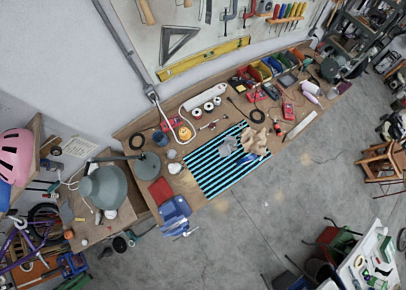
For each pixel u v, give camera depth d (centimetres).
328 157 164.5
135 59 47.6
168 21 40.2
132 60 45.6
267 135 80.1
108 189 30.7
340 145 169.5
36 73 23.6
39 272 65.8
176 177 73.4
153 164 73.5
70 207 65.9
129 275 121.3
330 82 93.3
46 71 26.1
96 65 38.6
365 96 202.1
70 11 19.0
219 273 125.4
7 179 18.1
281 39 86.6
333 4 67.0
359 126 179.5
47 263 43.3
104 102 54.1
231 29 58.1
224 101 87.8
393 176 101.5
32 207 60.3
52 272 41.4
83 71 36.6
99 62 38.5
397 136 141.4
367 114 187.8
